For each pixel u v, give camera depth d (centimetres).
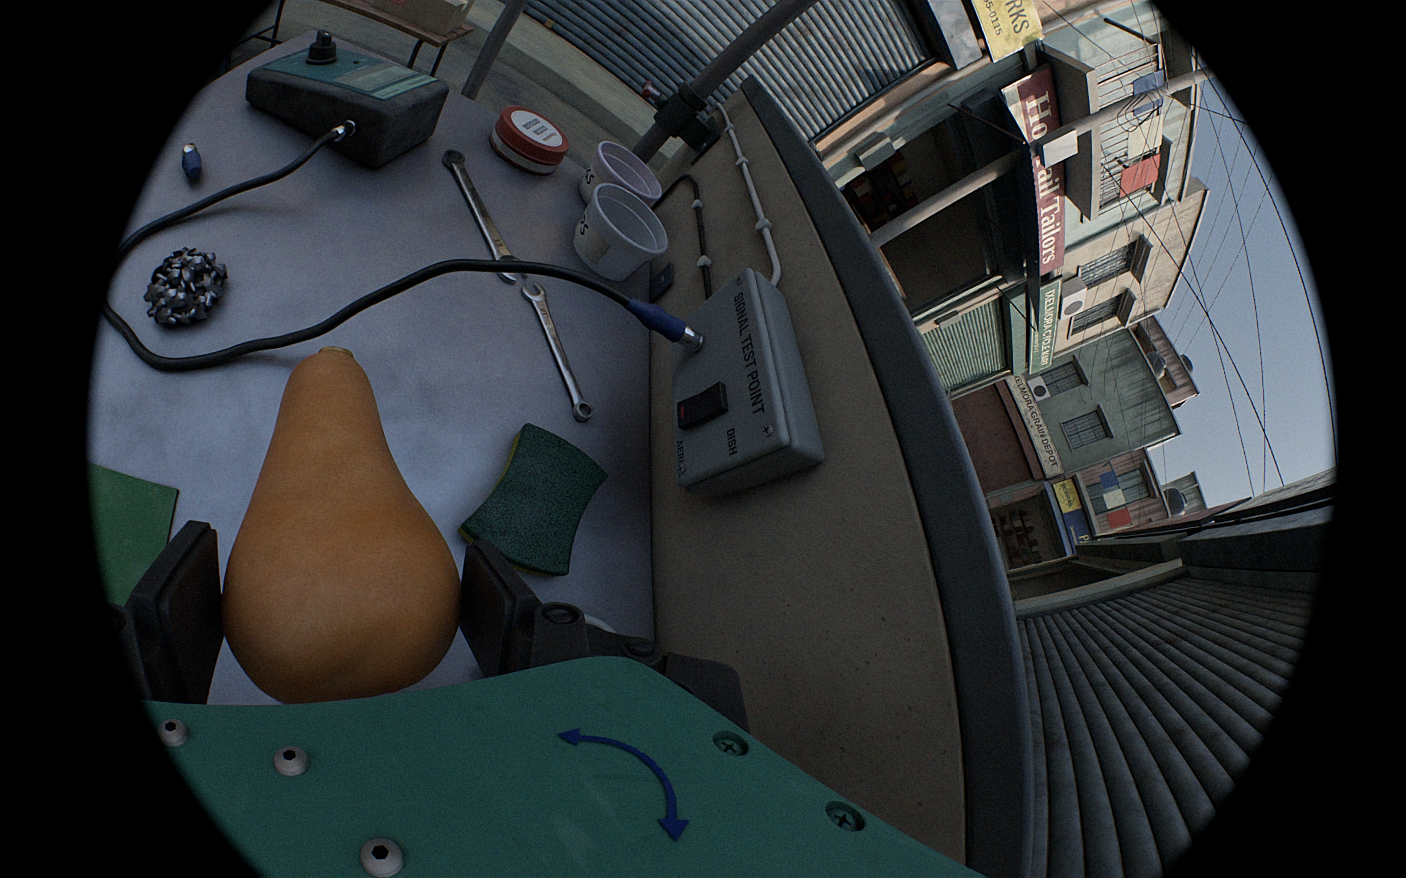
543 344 27.5
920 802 11.2
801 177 27.1
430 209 22.4
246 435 10.8
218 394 9.7
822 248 23.8
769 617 19.9
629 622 24.7
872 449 18.0
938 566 14.3
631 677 5.2
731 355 21.0
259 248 11.8
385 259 18.9
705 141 43.0
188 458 7.9
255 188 11.1
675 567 26.8
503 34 47.3
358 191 17.7
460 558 18.1
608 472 28.2
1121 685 74.0
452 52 115.2
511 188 29.7
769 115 33.8
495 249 25.9
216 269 8.9
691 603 24.7
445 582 7.7
